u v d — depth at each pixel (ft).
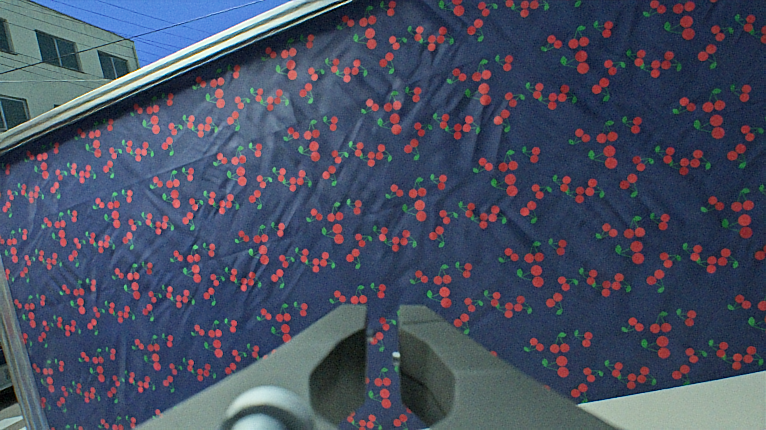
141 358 2.861
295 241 2.544
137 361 2.870
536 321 2.249
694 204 2.043
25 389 3.022
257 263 2.612
